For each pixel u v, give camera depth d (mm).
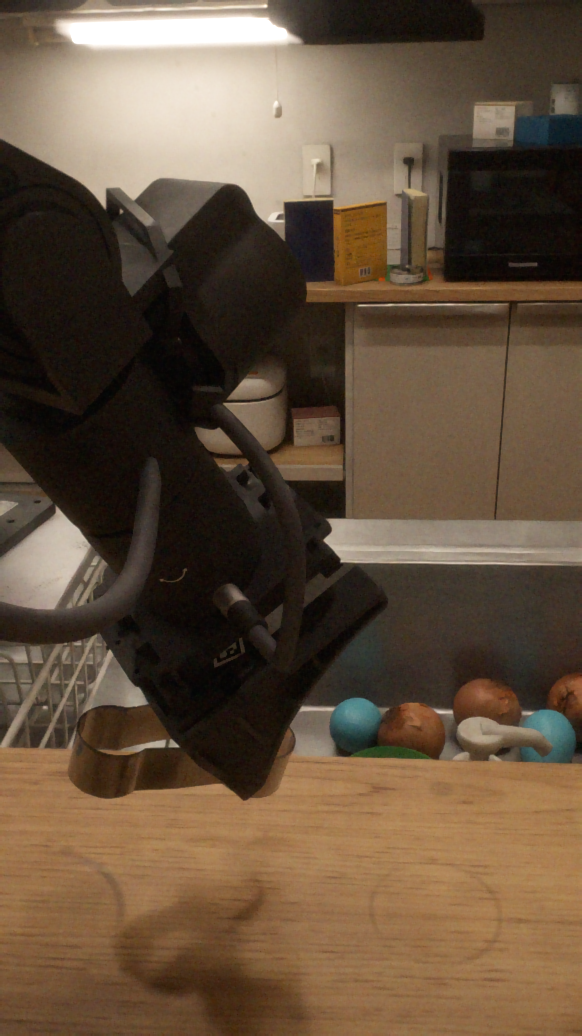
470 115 2388
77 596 1029
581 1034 399
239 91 2402
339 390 2715
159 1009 415
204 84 2401
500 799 524
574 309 2133
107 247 288
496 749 584
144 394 325
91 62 2398
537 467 2338
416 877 477
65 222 268
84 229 273
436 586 1087
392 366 2254
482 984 422
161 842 502
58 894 472
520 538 1124
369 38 493
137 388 322
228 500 370
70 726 793
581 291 2119
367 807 521
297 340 2661
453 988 420
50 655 705
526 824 507
